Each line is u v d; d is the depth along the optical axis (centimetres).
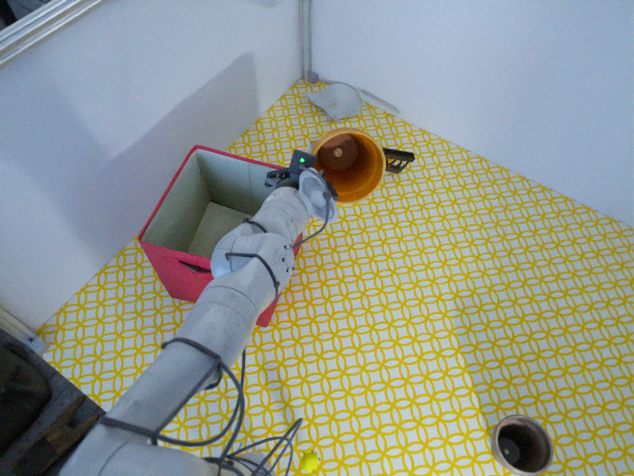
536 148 134.3
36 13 78.6
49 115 90.2
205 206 126.7
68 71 89.1
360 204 137.7
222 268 59.2
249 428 105.2
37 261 105.6
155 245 96.8
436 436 104.9
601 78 110.5
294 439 104.2
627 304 122.2
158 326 117.4
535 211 137.2
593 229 134.2
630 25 99.5
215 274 59.9
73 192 104.6
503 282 125.0
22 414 187.5
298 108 158.0
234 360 49.0
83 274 120.7
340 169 100.7
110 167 110.3
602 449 103.9
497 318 119.7
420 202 138.3
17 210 94.7
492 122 136.5
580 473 101.4
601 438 105.1
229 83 132.9
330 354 114.3
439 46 128.8
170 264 102.8
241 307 51.0
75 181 103.5
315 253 128.9
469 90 133.3
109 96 100.0
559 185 138.8
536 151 135.0
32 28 76.6
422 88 142.2
